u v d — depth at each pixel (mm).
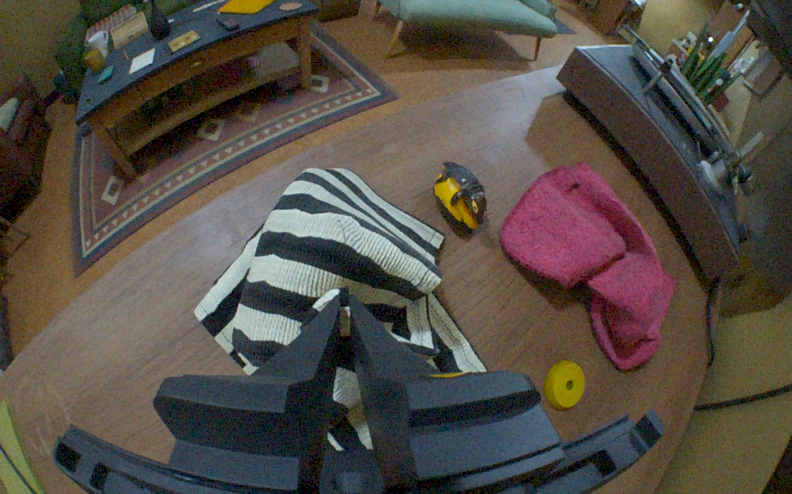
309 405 61
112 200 939
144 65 703
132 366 131
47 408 87
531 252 195
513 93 301
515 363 176
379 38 1681
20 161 602
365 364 84
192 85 1091
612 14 2957
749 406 94
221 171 1087
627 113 252
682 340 204
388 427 62
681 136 241
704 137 232
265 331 119
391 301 150
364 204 179
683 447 149
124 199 954
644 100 245
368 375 81
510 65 1822
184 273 164
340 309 118
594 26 3383
